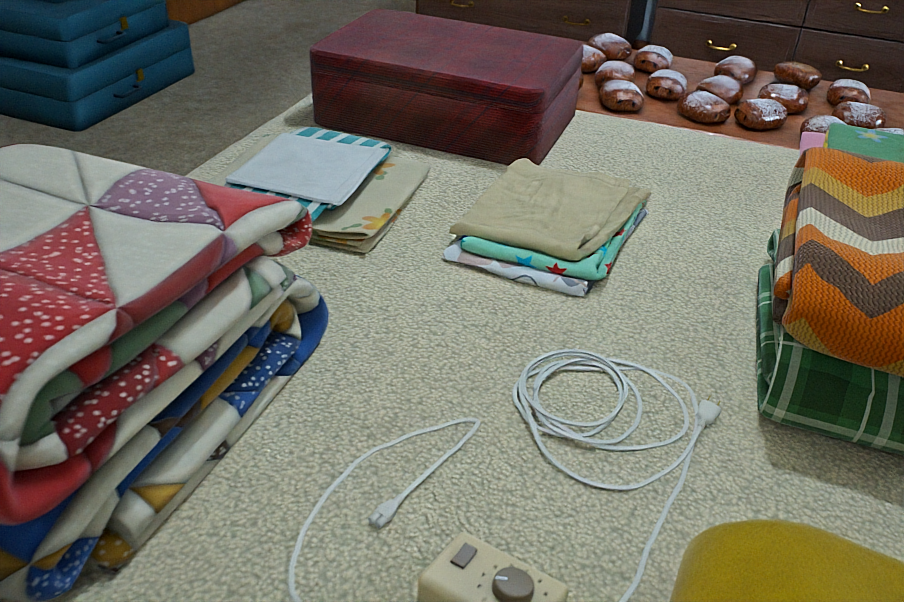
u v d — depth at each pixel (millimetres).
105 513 743
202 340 781
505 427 943
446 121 1478
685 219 1351
